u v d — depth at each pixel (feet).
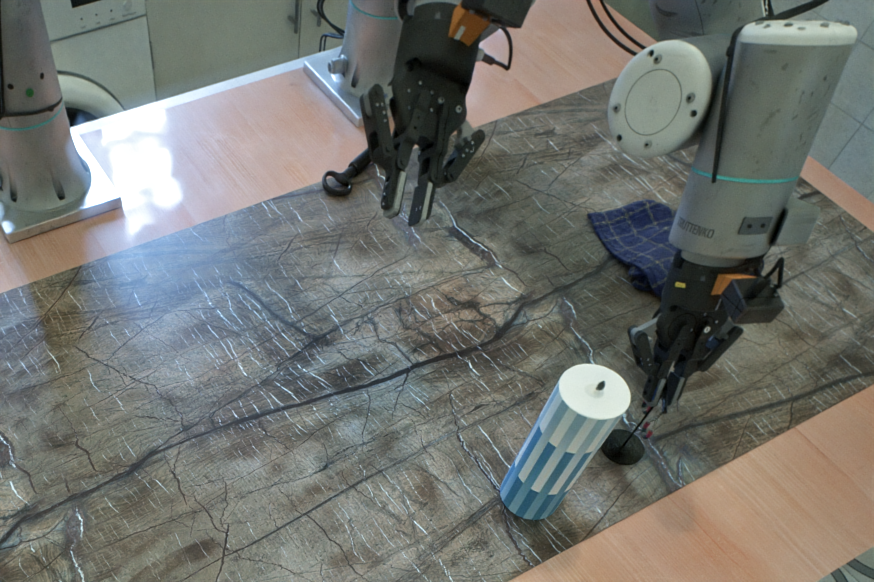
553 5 4.833
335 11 6.580
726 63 2.247
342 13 6.630
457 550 2.977
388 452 3.185
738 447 3.245
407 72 2.180
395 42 4.006
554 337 3.509
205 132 4.148
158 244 3.722
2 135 3.437
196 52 6.228
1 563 2.897
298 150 4.098
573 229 3.853
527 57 4.559
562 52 4.593
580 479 3.147
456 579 2.918
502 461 3.179
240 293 3.585
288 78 4.397
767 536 3.054
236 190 3.935
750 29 2.142
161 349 3.412
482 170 4.049
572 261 3.745
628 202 3.960
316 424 3.242
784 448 3.260
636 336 2.722
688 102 2.310
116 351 3.400
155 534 2.973
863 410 3.369
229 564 2.921
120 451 3.150
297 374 3.366
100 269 3.633
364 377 3.369
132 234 3.763
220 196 3.910
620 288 3.668
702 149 2.368
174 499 3.050
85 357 3.379
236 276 3.636
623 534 3.041
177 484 3.083
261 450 3.172
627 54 4.602
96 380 3.320
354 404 3.297
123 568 2.901
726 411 3.334
